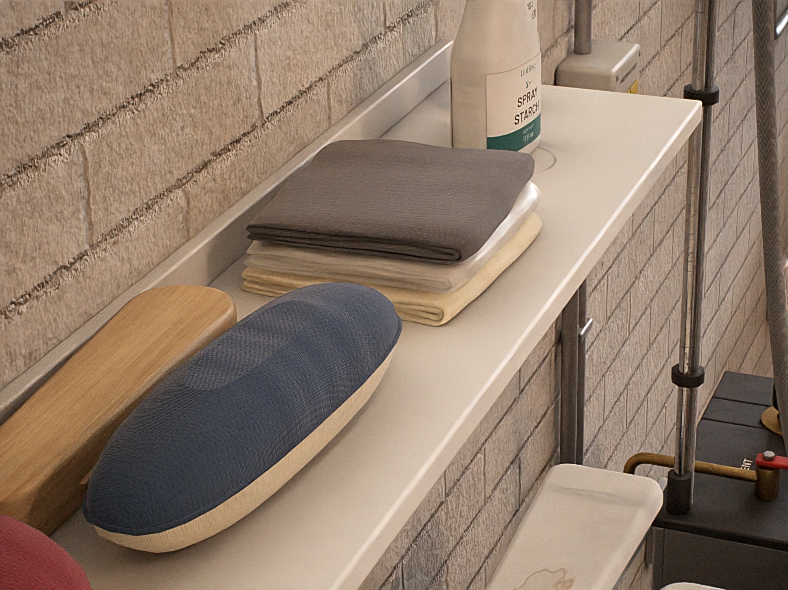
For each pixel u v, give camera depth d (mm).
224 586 817
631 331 2247
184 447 811
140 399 916
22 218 932
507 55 1241
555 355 1932
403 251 1049
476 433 1709
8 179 915
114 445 819
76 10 952
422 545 1607
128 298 1029
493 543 1813
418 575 1608
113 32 990
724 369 2891
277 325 901
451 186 1108
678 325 2508
